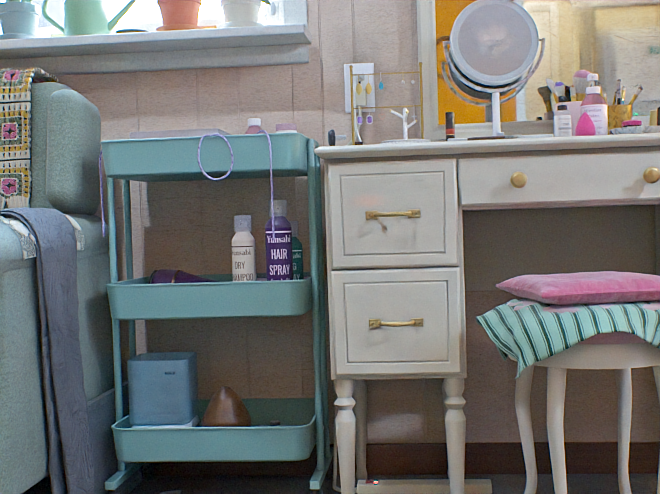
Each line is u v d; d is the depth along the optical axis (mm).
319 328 2006
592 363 1574
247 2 2125
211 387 2272
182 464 2274
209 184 2257
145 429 1950
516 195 1756
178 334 2277
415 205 1776
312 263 1998
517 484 2115
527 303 1698
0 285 1611
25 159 2107
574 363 1584
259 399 2238
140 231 2278
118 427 2013
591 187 1742
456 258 1772
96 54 2260
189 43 2162
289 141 1905
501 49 2012
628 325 1528
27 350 1702
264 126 2239
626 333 1546
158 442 1952
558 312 1589
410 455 2217
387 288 1786
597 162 1739
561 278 1742
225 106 2247
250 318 2257
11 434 1629
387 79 2206
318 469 2012
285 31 2086
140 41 2123
